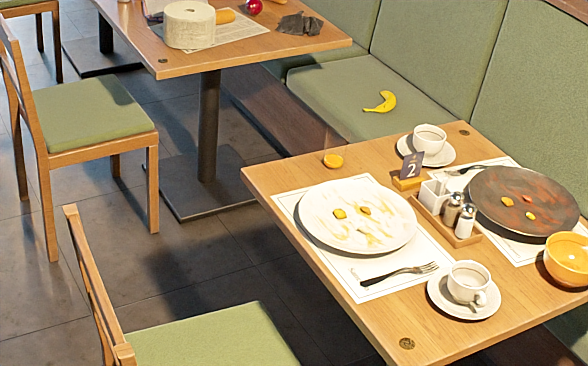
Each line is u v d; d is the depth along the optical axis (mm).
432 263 1597
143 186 2954
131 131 2441
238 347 1717
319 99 2754
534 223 1721
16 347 2211
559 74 2270
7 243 2594
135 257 2612
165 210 2845
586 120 2208
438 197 1694
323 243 1617
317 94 2769
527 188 1833
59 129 2390
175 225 2778
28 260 2536
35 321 2310
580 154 2247
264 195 1738
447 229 1690
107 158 3087
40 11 3313
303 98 2845
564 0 2196
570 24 2200
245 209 2899
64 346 2242
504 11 2448
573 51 2209
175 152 3171
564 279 1525
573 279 1514
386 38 2963
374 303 1481
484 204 1750
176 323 1758
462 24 2597
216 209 2836
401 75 2927
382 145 1967
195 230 2767
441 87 2740
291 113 2995
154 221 2696
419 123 2657
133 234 2712
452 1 2620
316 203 1706
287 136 3069
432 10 2715
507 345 2169
